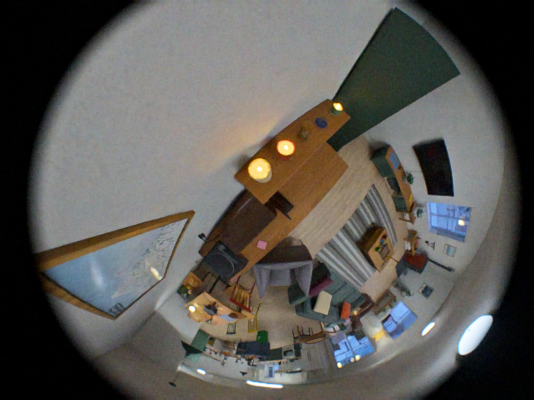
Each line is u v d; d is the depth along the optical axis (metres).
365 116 0.456
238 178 0.548
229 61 0.067
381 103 0.269
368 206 1.849
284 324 2.197
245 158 0.494
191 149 0.193
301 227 1.894
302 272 1.245
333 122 0.513
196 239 0.753
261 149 0.535
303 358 1.375
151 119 0.061
